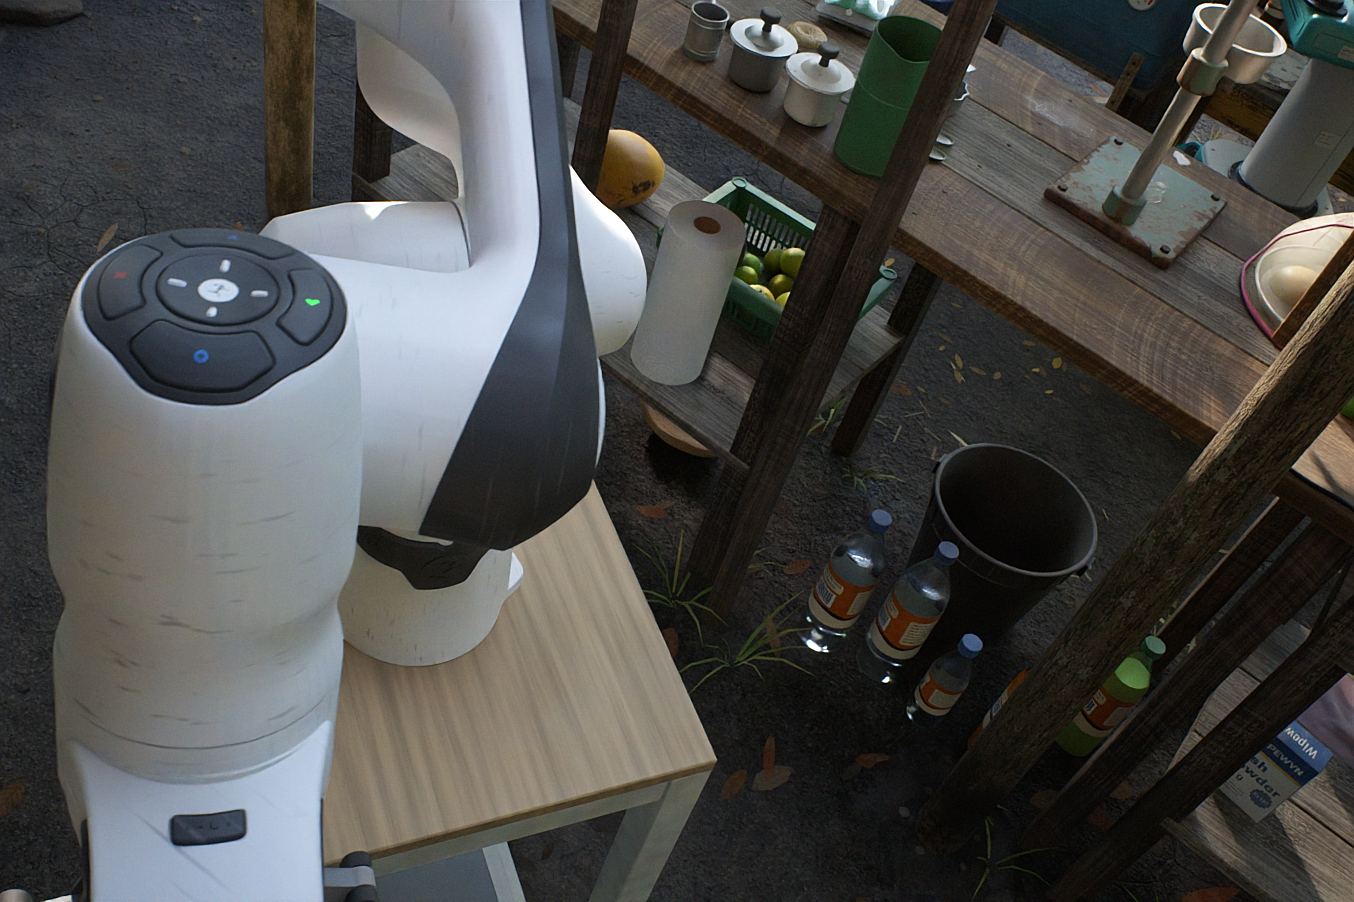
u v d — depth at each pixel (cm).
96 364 31.8
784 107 166.3
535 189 46.3
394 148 284.3
